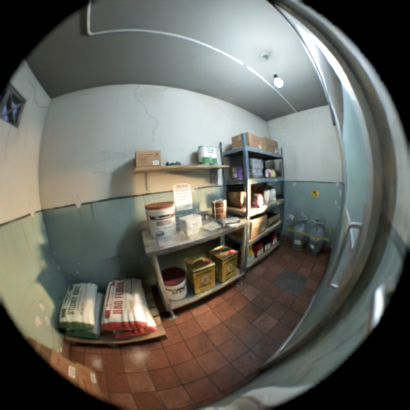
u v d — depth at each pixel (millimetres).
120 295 779
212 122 1489
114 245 1068
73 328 270
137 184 1151
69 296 526
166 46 530
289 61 500
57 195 732
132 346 481
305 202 1724
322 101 860
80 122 765
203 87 1227
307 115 1308
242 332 648
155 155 1006
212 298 1154
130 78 844
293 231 1669
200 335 685
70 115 677
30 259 298
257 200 1421
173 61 740
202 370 320
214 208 1339
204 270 1038
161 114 1176
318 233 1296
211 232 1021
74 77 429
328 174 1248
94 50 281
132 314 614
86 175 891
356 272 80
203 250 1585
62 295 533
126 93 946
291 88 923
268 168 2169
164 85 1113
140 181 1162
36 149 476
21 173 302
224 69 877
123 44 371
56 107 534
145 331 582
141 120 1087
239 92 1296
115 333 470
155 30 325
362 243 88
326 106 900
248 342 524
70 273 779
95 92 762
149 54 586
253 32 313
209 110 1453
